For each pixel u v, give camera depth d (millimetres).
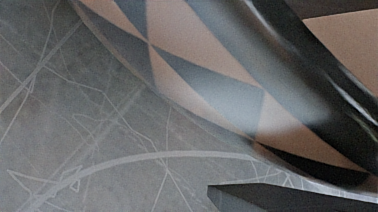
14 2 135
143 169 144
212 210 153
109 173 139
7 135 126
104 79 144
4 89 128
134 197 141
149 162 146
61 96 136
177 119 154
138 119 147
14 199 124
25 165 127
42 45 136
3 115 127
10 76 130
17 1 135
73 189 132
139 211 141
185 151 153
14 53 132
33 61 134
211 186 110
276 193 109
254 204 100
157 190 145
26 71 132
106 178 138
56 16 140
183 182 150
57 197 130
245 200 102
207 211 152
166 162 149
